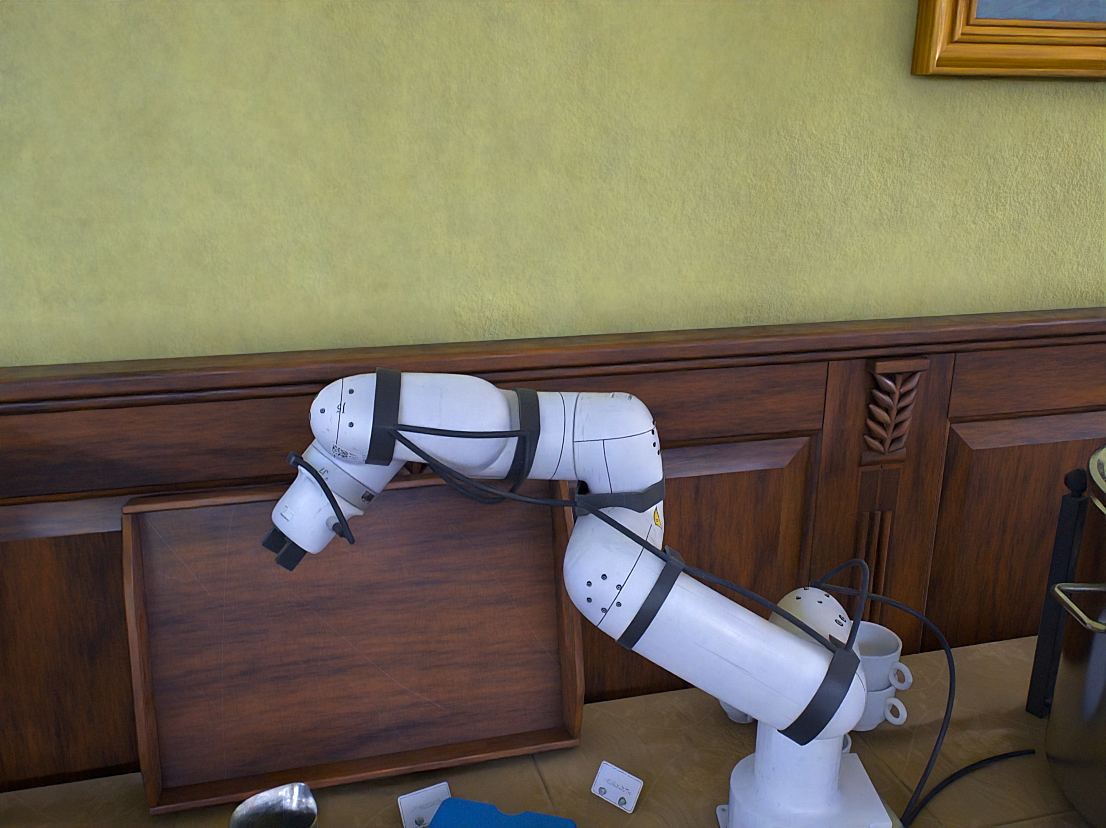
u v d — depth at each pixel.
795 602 0.912
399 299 1.106
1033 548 1.420
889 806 1.021
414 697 1.135
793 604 0.910
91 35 0.954
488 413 0.846
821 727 0.802
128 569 0.989
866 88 1.178
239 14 0.981
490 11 1.042
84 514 1.061
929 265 1.271
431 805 1.045
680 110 1.126
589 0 1.065
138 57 0.969
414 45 1.032
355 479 0.901
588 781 1.105
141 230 1.016
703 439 1.225
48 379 0.980
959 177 1.245
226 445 1.072
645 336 1.164
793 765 0.931
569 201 1.124
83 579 1.076
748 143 1.159
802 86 1.156
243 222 1.039
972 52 1.177
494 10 1.043
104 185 0.995
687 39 1.105
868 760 1.144
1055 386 1.343
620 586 0.798
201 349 1.065
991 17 1.173
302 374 1.039
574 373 1.138
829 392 1.252
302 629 1.099
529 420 0.866
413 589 1.128
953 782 1.109
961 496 1.360
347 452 0.862
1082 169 1.289
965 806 1.071
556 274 1.145
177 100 0.989
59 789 1.085
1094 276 1.343
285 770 1.100
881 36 1.163
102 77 0.966
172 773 1.072
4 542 1.043
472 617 1.147
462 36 1.042
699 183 1.158
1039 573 1.436
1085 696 0.999
